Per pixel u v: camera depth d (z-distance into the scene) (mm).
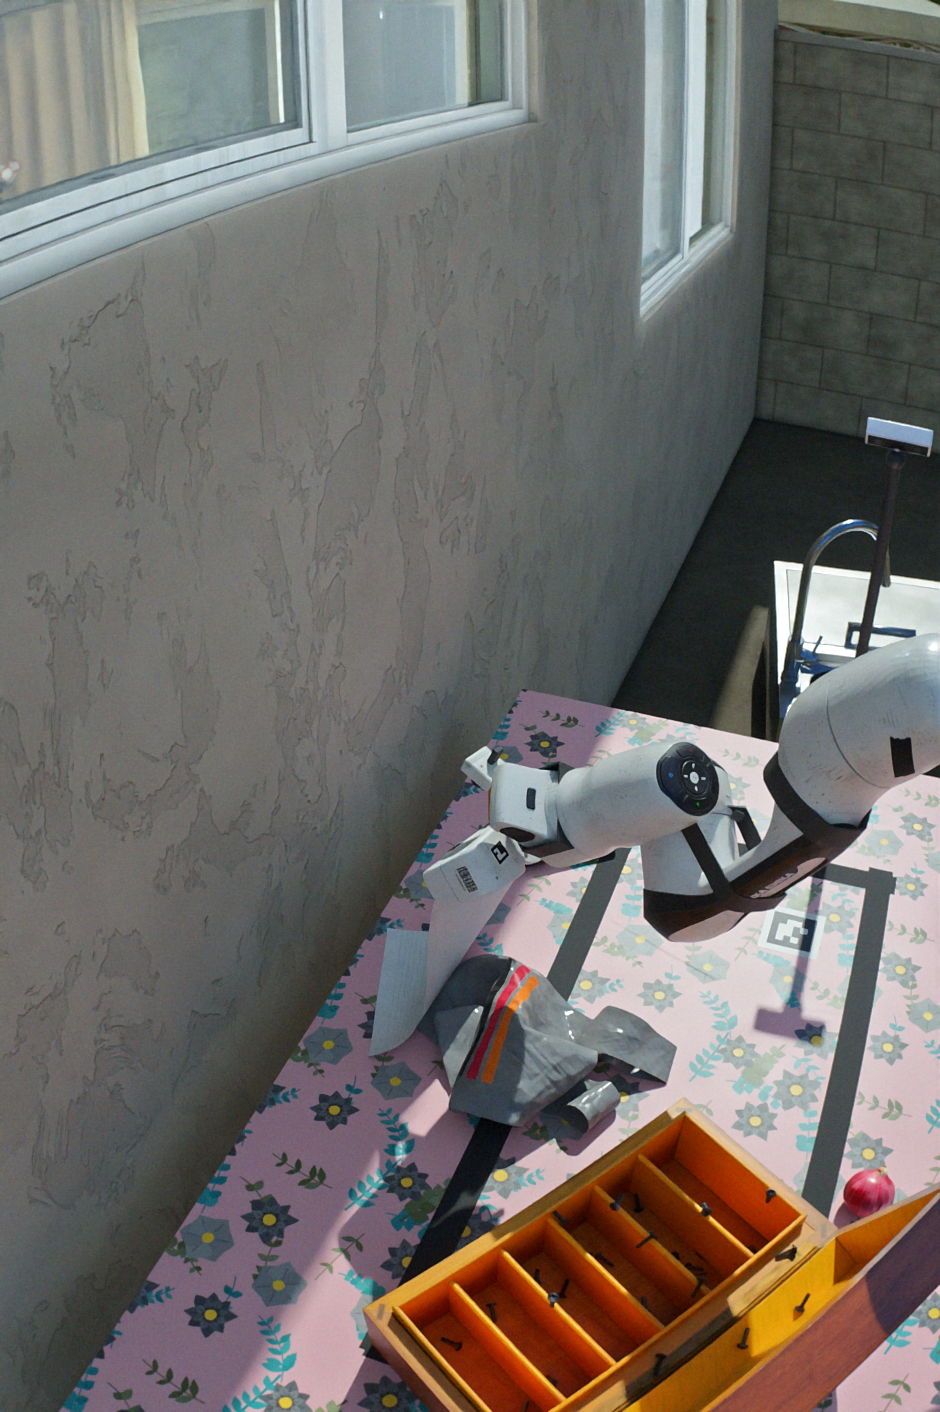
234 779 1224
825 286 4398
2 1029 901
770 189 4248
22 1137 947
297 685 1320
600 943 1394
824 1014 1278
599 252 2097
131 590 973
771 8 3677
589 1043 1216
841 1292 690
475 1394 803
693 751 986
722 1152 1011
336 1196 1095
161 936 1138
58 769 924
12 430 777
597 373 2258
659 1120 1060
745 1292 888
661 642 3334
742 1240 1002
